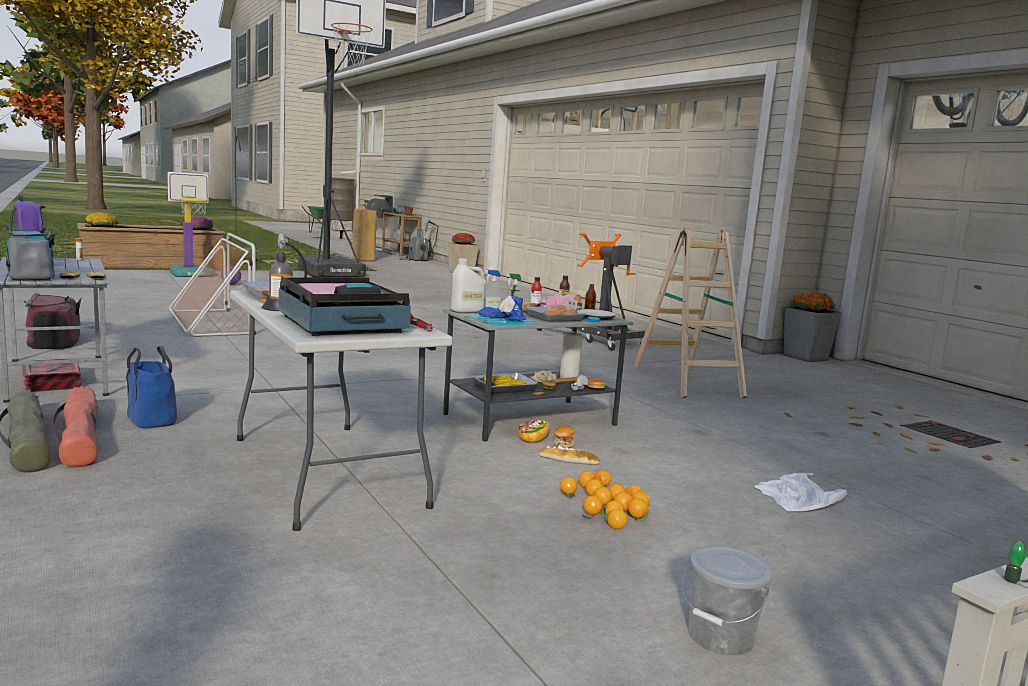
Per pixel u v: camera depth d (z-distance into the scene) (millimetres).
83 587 2407
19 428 3404
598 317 4339
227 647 2159
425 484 3414
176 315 6768
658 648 2302
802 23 6375
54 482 3158
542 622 2396
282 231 16747
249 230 16371
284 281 3063
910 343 6570
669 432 4424
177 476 3307
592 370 5820
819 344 6719
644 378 5685
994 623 1470
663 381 5635
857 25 6628
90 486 3145
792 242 6799
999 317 5933
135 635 2183
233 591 2445
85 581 2441
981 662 1491
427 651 2206
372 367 5430
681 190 8037
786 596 2663
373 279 10047
